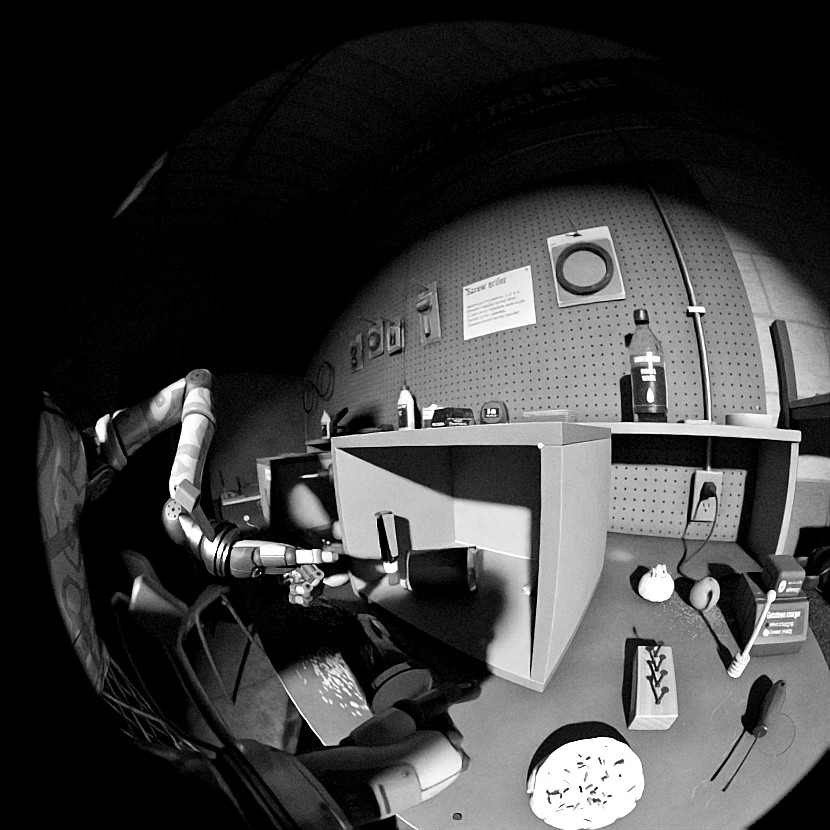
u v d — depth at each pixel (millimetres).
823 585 183
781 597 156
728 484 450
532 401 718
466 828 63
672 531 542
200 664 614
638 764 89
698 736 96
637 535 594
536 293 659
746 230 263
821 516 279
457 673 243
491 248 709
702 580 278
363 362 1151
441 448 553
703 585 270
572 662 246
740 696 109
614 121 306
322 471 539
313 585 226
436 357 891
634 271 496
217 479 1162
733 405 423
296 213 1526
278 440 1539
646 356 432
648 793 63
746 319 354
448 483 576
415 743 76
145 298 669
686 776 61
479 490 548
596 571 369
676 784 58
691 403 486
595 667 231
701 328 422
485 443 212
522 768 121
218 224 1007
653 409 444
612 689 194
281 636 256
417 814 73
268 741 429
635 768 87
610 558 497
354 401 1222
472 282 769
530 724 169
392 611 336
